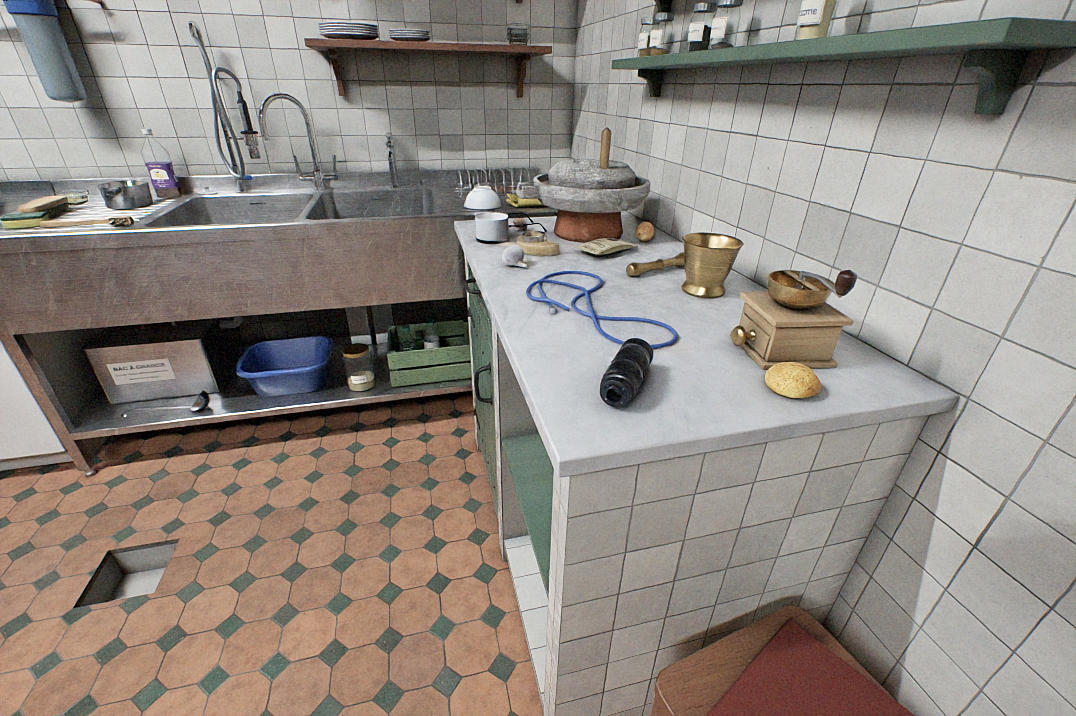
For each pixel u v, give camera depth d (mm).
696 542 773
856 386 733
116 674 1206
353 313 2224
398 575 1458
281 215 1985
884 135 785
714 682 739
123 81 1752
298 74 1867
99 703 1149
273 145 1957
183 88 1803
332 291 1678
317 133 1975
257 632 1302
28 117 1736
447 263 1730
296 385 1913
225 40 1766
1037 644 656
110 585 1516
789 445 713
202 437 2011
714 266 989
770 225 1056
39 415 1678
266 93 1871
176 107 1824
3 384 1603
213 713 1134
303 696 1167
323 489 1762
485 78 2027
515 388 1201
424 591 1413
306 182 2029
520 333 876
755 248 1110
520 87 2043
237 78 1721
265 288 1619
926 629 808
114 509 1668
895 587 856
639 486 675
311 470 1847
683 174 1363
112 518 1634
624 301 1012
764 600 919
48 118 1750
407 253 1679
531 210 1740
